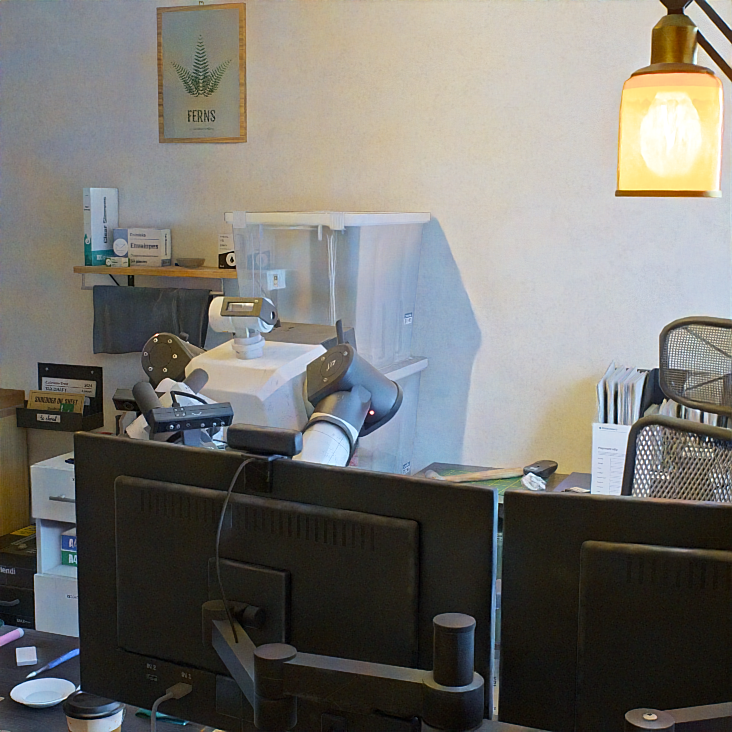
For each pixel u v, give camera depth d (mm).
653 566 1112
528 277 3398
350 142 3544
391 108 3484
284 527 1264
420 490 1198
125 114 3813
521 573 1161
